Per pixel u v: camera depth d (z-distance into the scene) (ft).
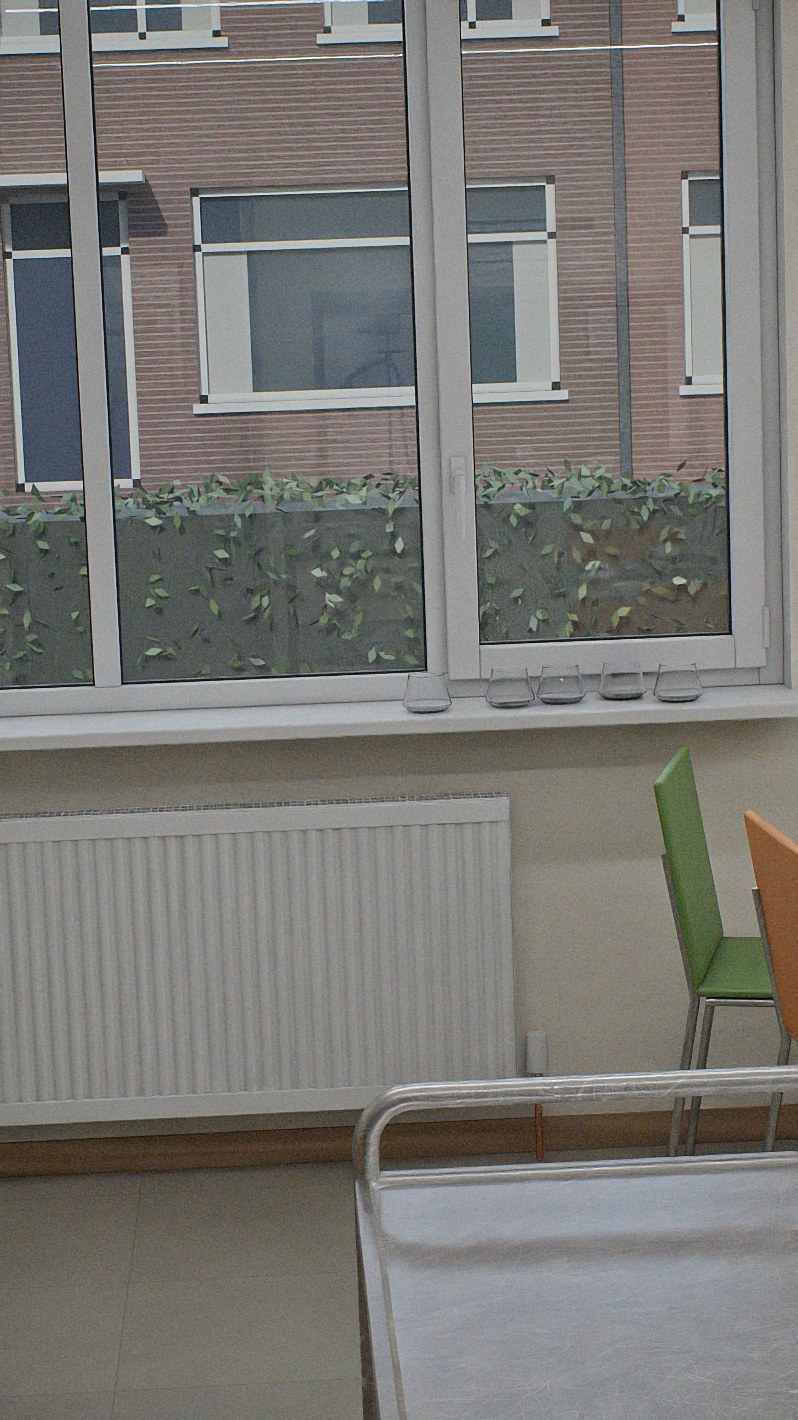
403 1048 18.394
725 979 16.980
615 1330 7.480
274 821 18.136
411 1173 8.760
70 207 18.088
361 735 17.851
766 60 18.144
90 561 18.417
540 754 18.487
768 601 18.653
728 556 18.644
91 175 18.061
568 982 18.717
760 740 18.538
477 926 18.315
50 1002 18.257
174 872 18.159
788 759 18.565
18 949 18.187
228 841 18.154
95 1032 18.288
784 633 18.667
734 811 18.599
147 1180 18.550
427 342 18.309
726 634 18.719
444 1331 7.517
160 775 18.396
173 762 18.387
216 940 18.250
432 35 17.958
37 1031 18.270
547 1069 18.556
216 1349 15.574
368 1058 18.394
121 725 18.018
